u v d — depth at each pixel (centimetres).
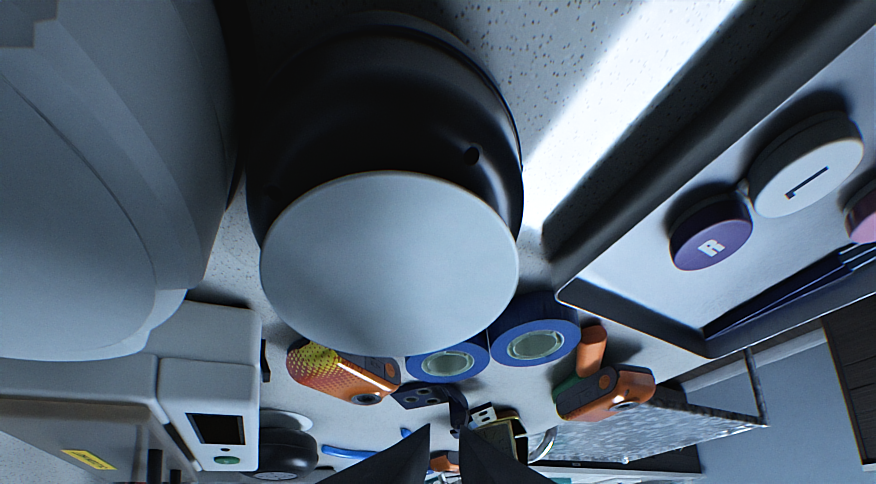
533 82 9.5
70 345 10.5
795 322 19.5
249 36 7.9
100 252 7.3
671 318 21.5
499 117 8.0
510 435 37.2
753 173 11.6
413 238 8.8
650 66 9.1
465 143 7.7
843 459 173.8
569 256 15.4
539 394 34.6
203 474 51.2
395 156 7.9
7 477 22.2
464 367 24.2
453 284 10.7
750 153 11.2
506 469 11.1
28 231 6.6
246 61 8.2
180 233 7.3
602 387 26.4
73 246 7.1
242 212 13.1
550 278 18.2
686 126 10.7
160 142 5.9
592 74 9.3
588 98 9.9
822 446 181.9
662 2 7.8
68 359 11.4
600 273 17.4
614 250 15.8
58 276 7.8
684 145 10.6
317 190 7.0
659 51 8.8
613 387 25.4
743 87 9.1
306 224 7.9
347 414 36.7
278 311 10.9
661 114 10.4
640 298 19.5
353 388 24.5
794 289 17.7
